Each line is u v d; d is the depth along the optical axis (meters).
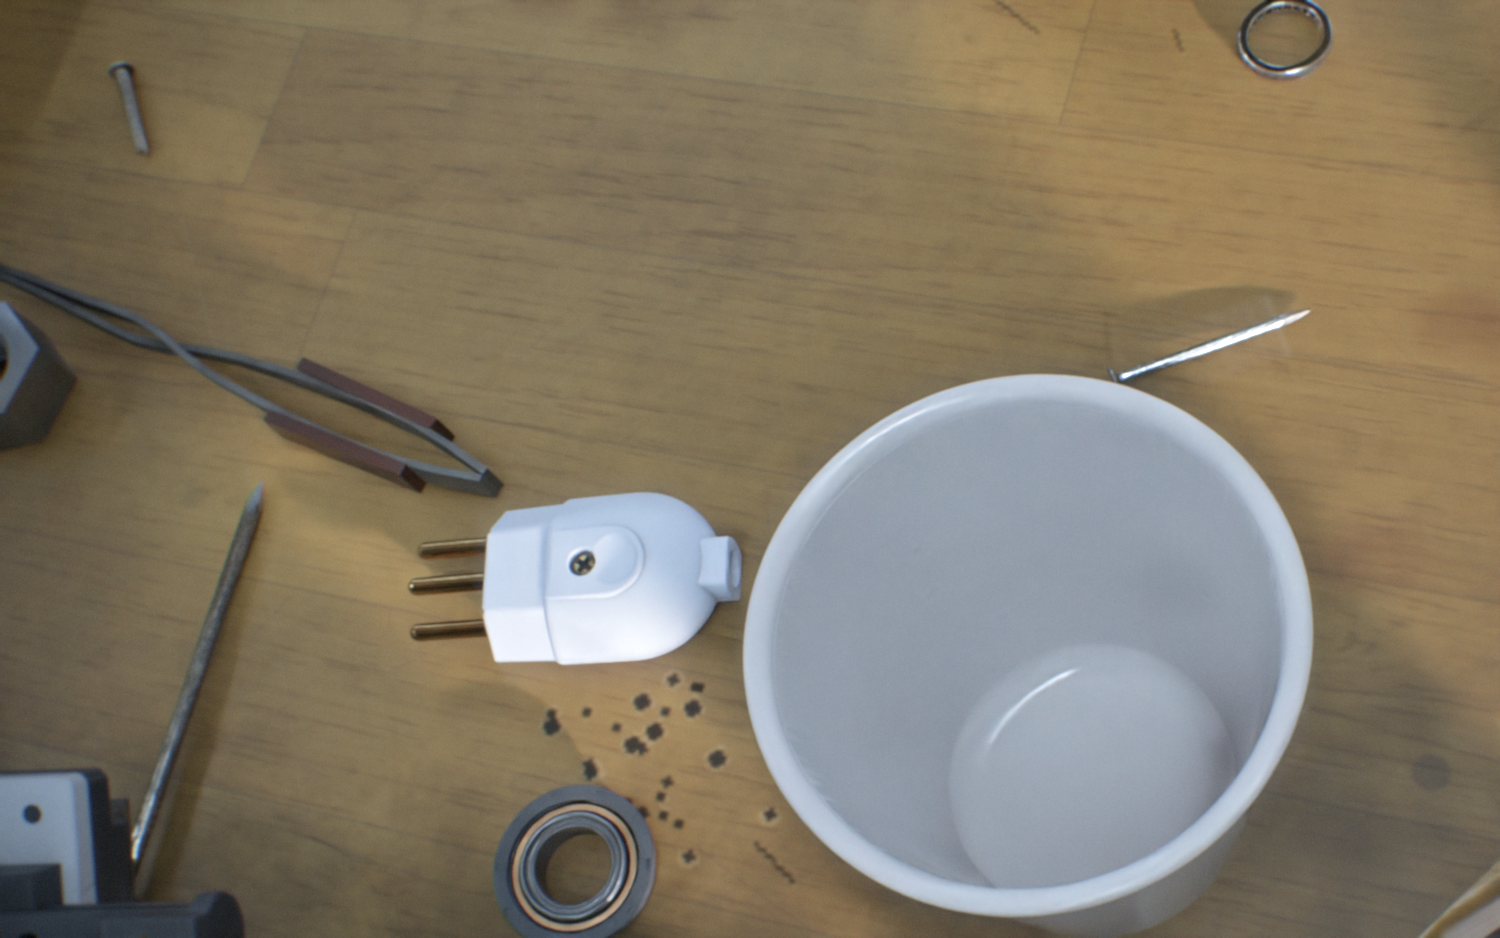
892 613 0.370
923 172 0.470
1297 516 0.426
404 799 0.440
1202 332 0.444
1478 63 0.454
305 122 0.507
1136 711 0.413
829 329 0.461
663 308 0.470
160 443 0.482
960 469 0.351
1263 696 0.346
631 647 0.428
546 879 0.428
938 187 0.468
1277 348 0.440
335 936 0.432
